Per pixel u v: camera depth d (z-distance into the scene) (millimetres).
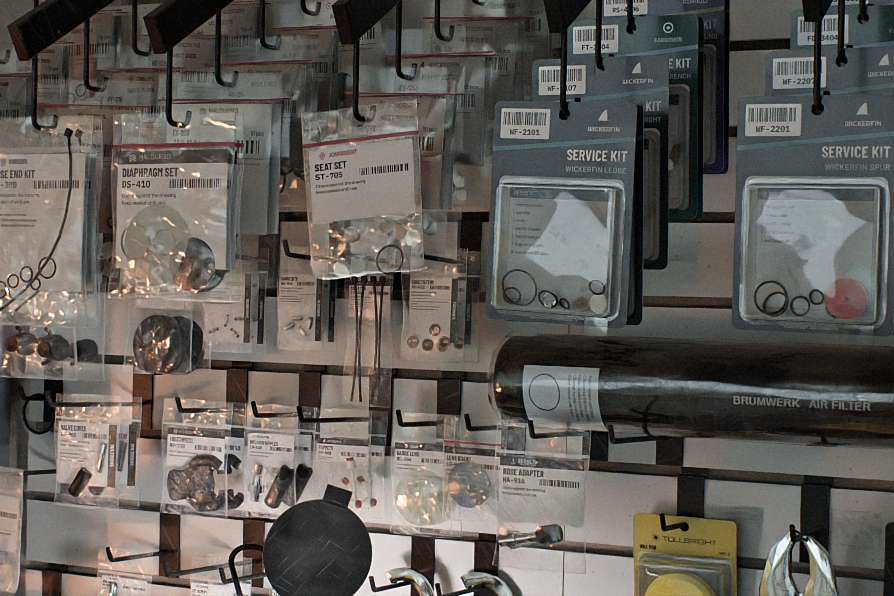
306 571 1355
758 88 1467
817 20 1102
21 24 1379
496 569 1572
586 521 1535
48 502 1807
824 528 1437
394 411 1623
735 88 1476
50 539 1806
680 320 1497
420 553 1607
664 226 1243
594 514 1532
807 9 1100
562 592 1546
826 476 1440
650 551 1491
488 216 1594
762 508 1463
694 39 1300
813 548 1385
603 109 1186
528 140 1212
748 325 1144
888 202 1100
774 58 1201
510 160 1218
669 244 1502
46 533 1808
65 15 1430
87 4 1456
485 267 1581
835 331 1118
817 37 1114
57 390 1799
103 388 1776
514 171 1217
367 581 1635
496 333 1576
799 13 1263
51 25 1413
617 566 1522
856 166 1109
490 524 1577
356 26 1256
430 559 1602
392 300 1624
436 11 1391
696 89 1301
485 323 1581
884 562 1391
